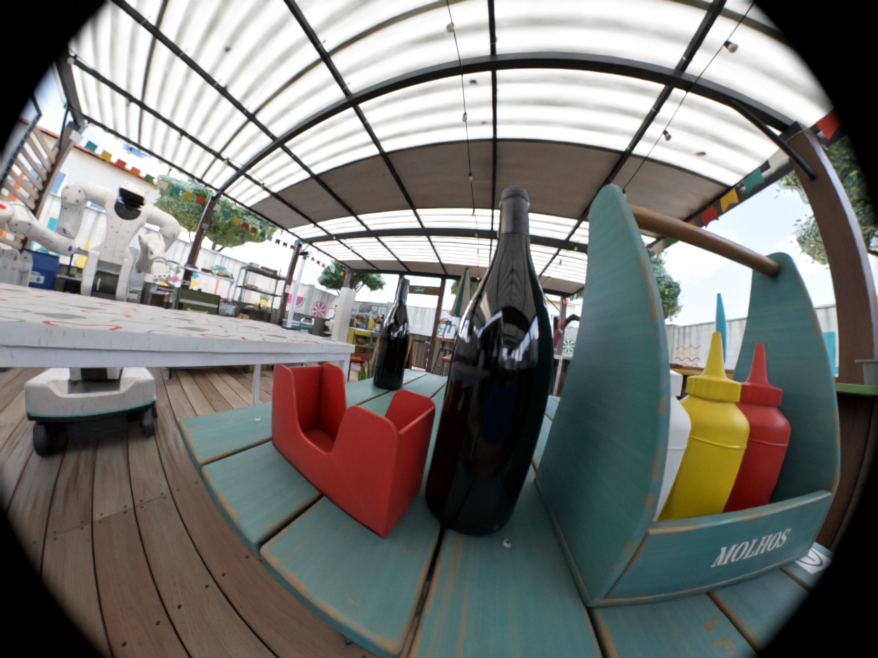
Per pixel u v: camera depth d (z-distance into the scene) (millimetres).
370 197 2329
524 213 129
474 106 938
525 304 106
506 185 1715
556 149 1109
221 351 280
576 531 73
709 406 66
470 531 91
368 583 56
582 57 382
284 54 520
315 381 193
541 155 1202
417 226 2970
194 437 103
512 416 95
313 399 192
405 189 2077
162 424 575
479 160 1481
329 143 1396
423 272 5119
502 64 542
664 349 59
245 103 807
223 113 831
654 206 1118
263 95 790
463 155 1437
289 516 82
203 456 92
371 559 70
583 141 930
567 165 1217
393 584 57
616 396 84
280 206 2613
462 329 128
